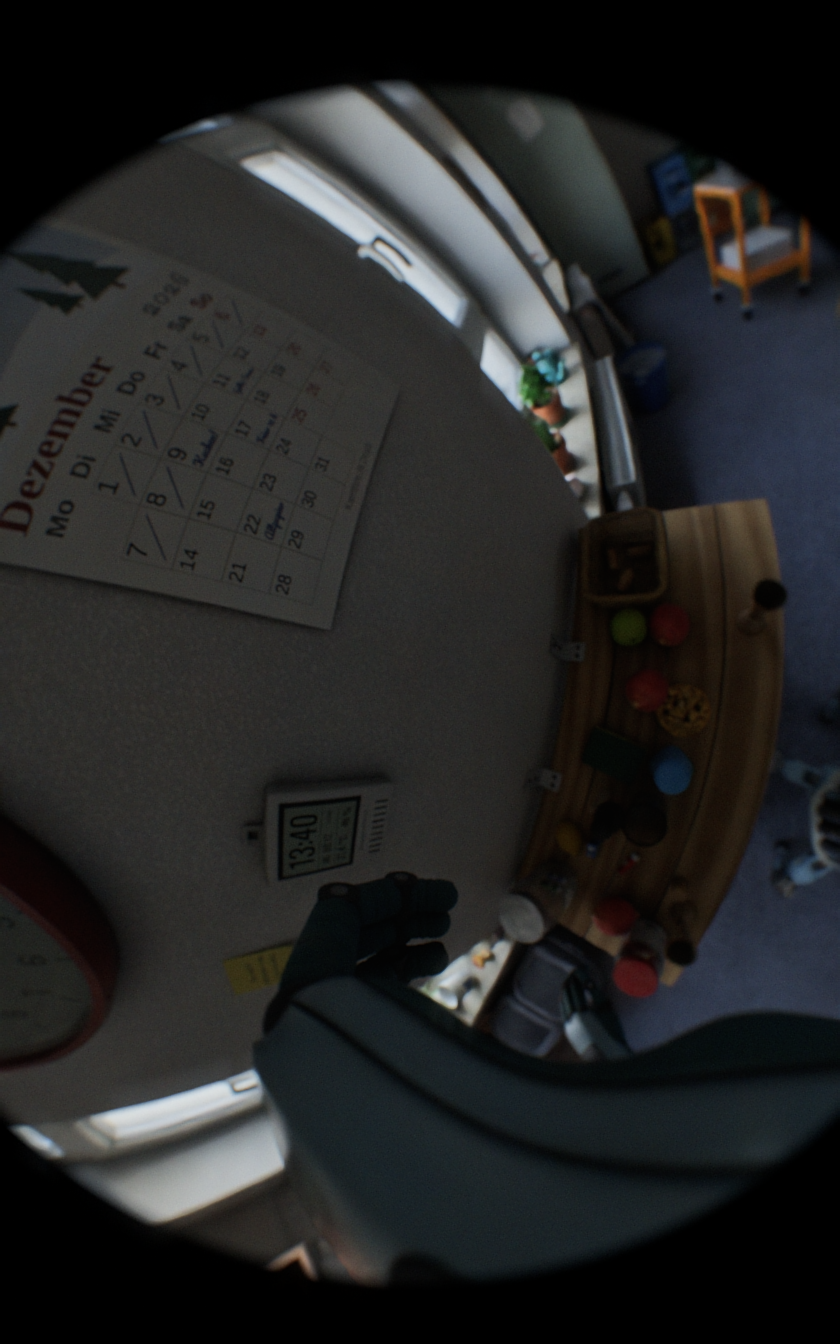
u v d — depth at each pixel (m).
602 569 0.445
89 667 0.100
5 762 0.063
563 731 0.490
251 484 0.143
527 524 0.383
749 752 0.236
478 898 0.436
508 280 0.419
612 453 0.618
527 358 0.710
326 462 0.173
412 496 0.239
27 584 0.068
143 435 0.089
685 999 0.452
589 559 0.418
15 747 0.068
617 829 0.365
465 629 0.309
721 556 0.279
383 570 0.230
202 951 0.142
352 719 0.229
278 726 0.188
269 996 0.180
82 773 0.098
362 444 0.188
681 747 0.318
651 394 0.727
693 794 0.290
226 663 0.159
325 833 0.198
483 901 0.454
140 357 0.067
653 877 0.303
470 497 0.292
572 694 0.486
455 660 0.304
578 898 0.389
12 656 0.066
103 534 0.091
